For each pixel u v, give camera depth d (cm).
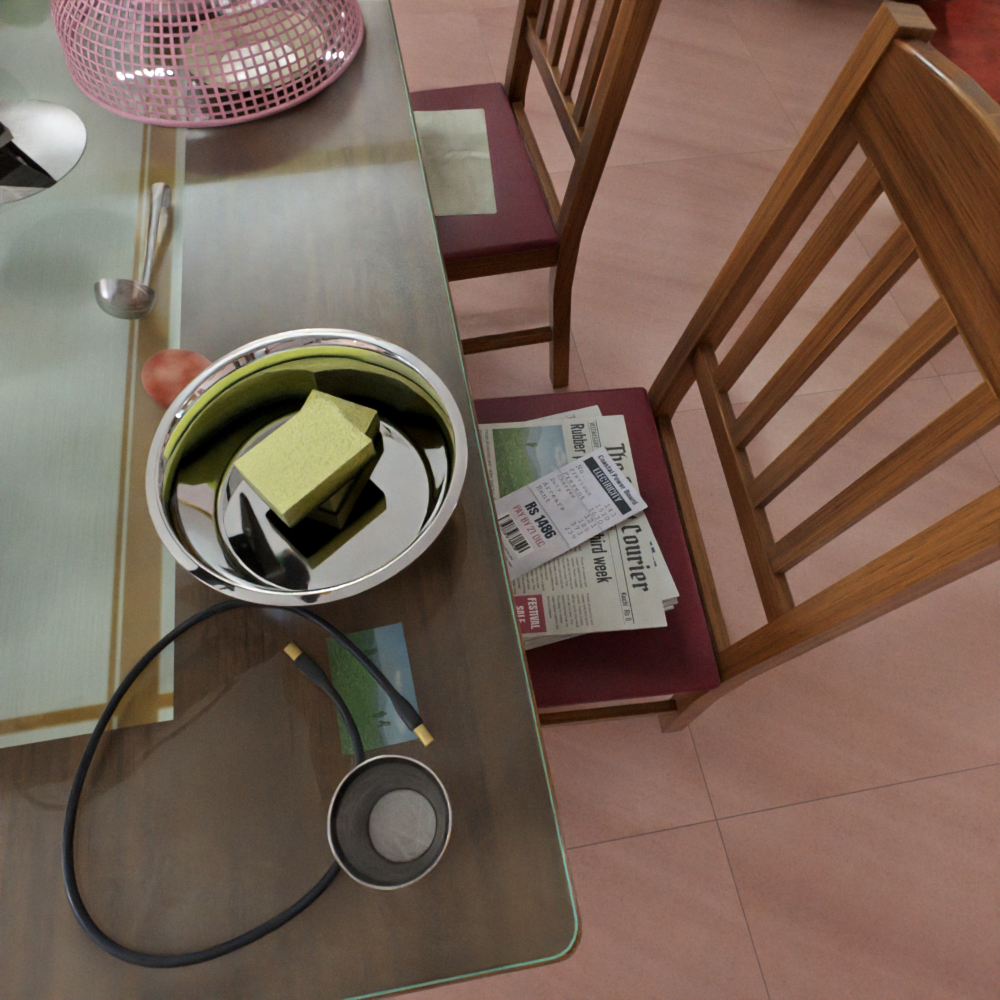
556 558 85.6
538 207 120.7
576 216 114.5
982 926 112.2
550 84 116.5
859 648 132.5
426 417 58.4
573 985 108.0
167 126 82.1
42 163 67.9
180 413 55.0
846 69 61.3
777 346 164.6
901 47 55.5
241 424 60.8
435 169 124.6
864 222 183.6
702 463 150.1
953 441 52.9
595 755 123.3
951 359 163.7
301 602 48.0
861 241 180.5
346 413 59.8
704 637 87.2
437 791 42.8
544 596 83.4
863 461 150.9
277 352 58.5
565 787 120.9
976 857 116.7
